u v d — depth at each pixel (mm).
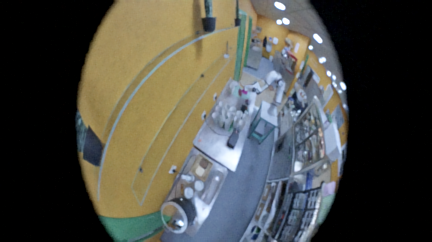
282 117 1741
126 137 264
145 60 255
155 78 352
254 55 2976
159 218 725
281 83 799
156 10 152
